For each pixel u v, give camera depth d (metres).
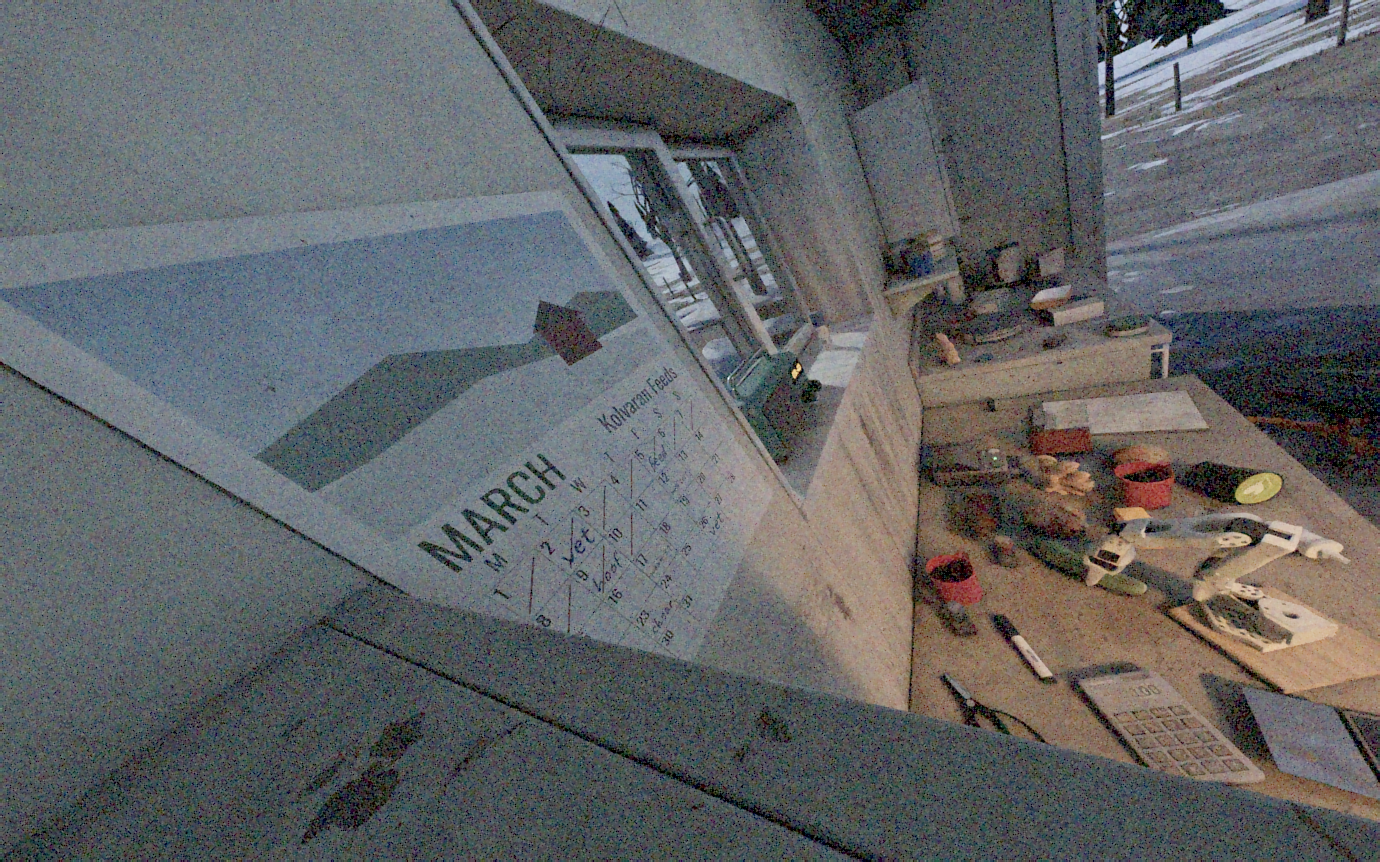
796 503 0.488
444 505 0.189
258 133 0.163
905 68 1.728
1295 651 0.563
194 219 0.145
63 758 0.108
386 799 0.072
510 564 0.208
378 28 0.209
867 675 0.573
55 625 0.110
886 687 0.626
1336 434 1.436
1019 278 1.869
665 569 0.295
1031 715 0.620
